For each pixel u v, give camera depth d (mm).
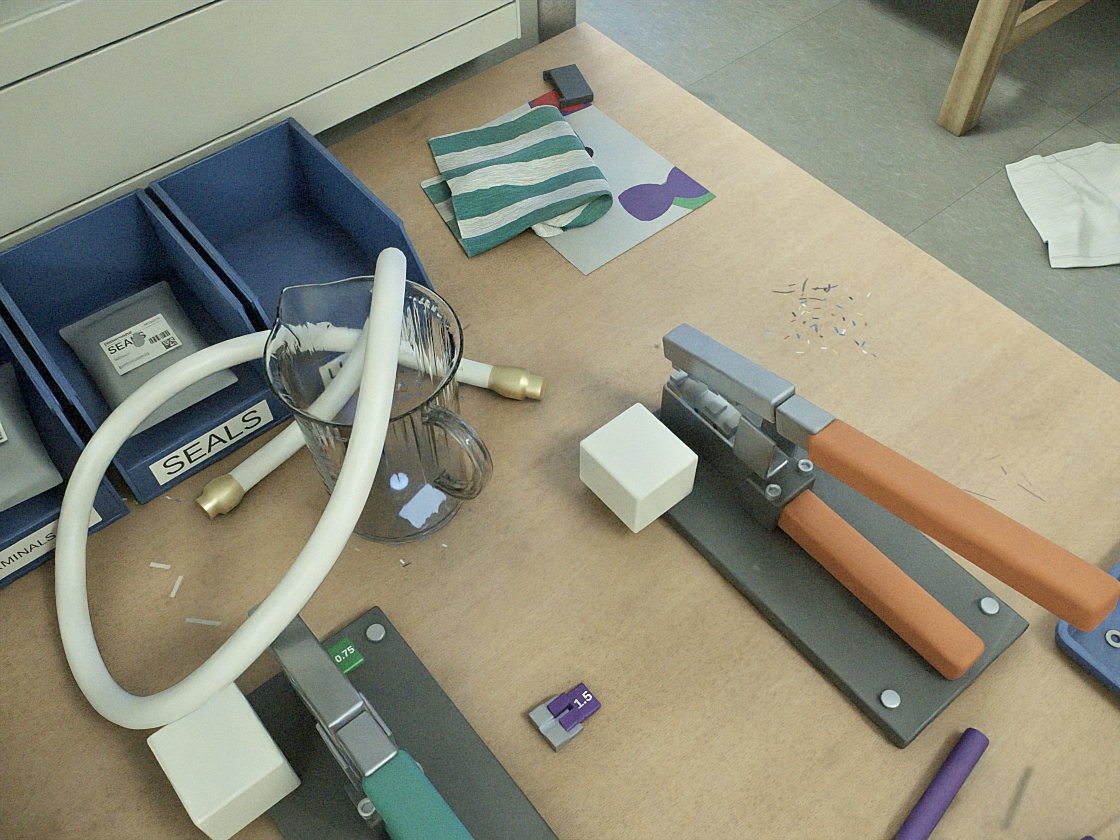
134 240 668
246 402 597
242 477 586
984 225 1938
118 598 560
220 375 633
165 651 541
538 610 552
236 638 439
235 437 609
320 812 479
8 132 582
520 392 623
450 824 378
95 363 633
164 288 679
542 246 718
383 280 478
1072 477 597
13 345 571
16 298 640
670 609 551
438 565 569
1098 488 592
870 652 522
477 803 480
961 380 641
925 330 666
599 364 653
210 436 594
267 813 491
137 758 508
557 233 722
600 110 808
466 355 660
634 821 486
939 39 2295
